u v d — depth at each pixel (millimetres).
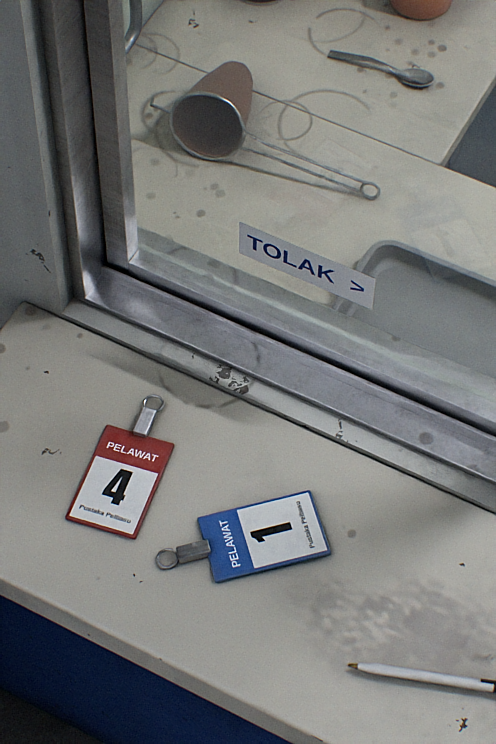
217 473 1366
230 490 1357
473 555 1324
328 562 1320
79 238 1388
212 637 1283
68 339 1441
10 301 1481
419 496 1355
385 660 1273
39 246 1386
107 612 1295
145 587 1307
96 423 1393
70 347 1436
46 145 1286
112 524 1334
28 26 1180
